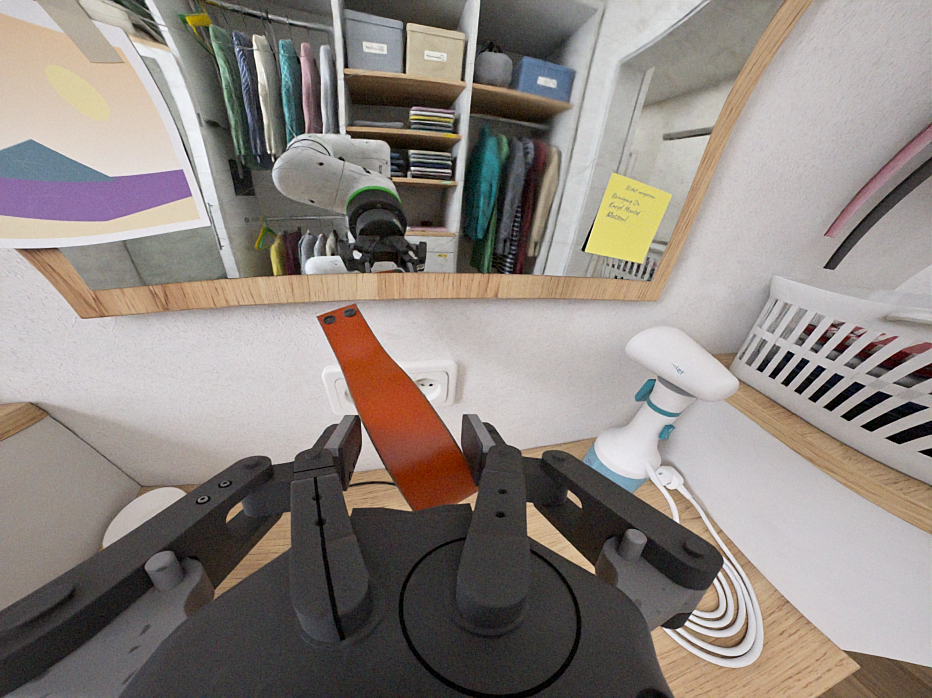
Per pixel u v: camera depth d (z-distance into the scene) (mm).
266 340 255
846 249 276
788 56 180
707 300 352
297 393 304
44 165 122
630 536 57
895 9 181
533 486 93
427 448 115
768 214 279
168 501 324
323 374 286
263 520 78
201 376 261
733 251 306
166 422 286
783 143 225
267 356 266
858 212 305
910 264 417
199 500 59
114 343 214
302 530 51
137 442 294
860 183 275
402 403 128
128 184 135
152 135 125
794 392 294
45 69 107
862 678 638
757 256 319
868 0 173
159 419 281
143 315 208
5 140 115
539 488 93
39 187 127
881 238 351
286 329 253
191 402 278
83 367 219
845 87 204
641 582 51
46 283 170
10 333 185
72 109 113
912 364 204
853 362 251
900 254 389
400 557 52
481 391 367
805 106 206
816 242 326
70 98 112
